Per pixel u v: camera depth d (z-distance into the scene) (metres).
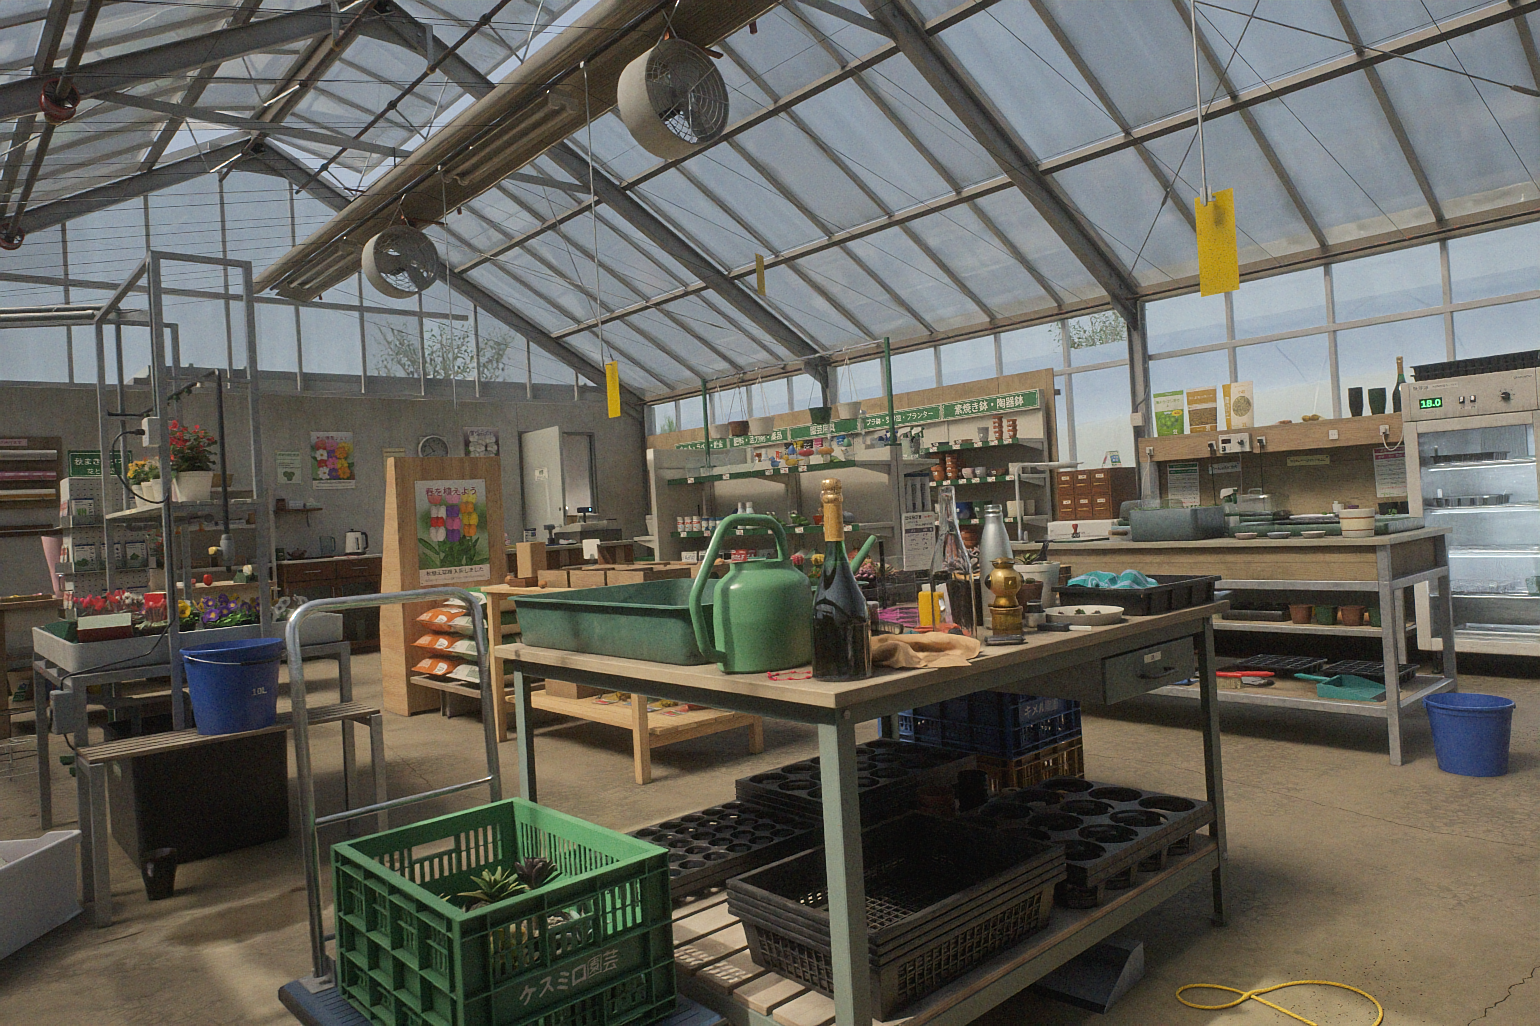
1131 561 4.217
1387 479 5.631
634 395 11.124
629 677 1.907
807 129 6.439
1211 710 2.292
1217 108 5.217
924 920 1.609
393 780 4.121
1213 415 6.241
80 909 2.821
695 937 1.939
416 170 5.806
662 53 4.000
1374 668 3.981
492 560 5.916
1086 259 6.387
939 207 6.616
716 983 1.744
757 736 4.216
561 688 4.715
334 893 1.769
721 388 10.184
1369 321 5.777
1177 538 4.091
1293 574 3.731
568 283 9.380
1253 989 2.002
